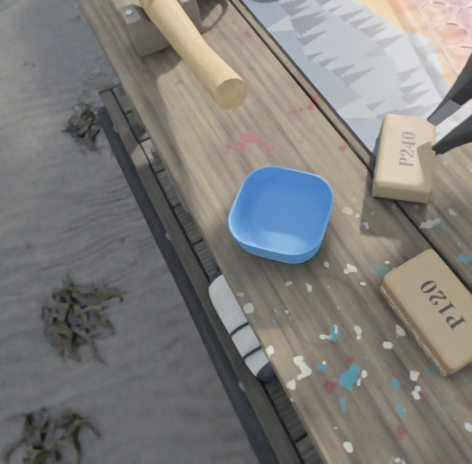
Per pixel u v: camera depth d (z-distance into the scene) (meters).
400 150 0.563
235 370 1.261
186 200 0.585
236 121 0.648
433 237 0.541
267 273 0.529
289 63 0.701
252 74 0.693
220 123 0.647
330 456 0.432
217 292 1.263
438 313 0.463
